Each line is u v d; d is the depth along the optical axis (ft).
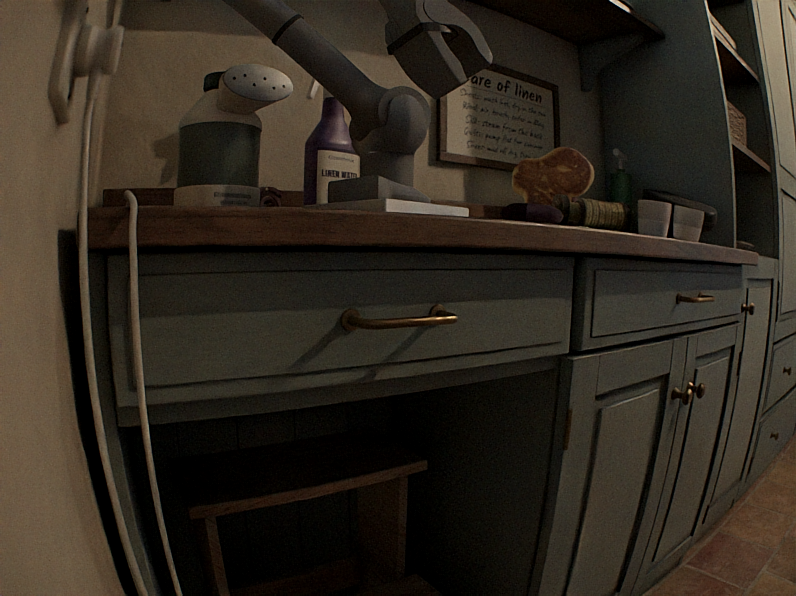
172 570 1.206
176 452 2.808
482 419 2.718
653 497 2.831
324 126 2.648
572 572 2.490
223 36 2.709
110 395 1.313
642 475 2.709
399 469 2.624
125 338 1.261
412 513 3.398
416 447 3.316
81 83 1.183
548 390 2.292
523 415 2.441
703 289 2.825
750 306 3.326
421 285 1.715
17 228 0.584
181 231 1.194
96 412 0.916
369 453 2.798
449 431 2.988
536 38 3.992
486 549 2.701
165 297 1.300
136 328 1.117
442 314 1.712
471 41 1.906
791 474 4.895
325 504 3.368
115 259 1.224
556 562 2.356
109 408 1.313
